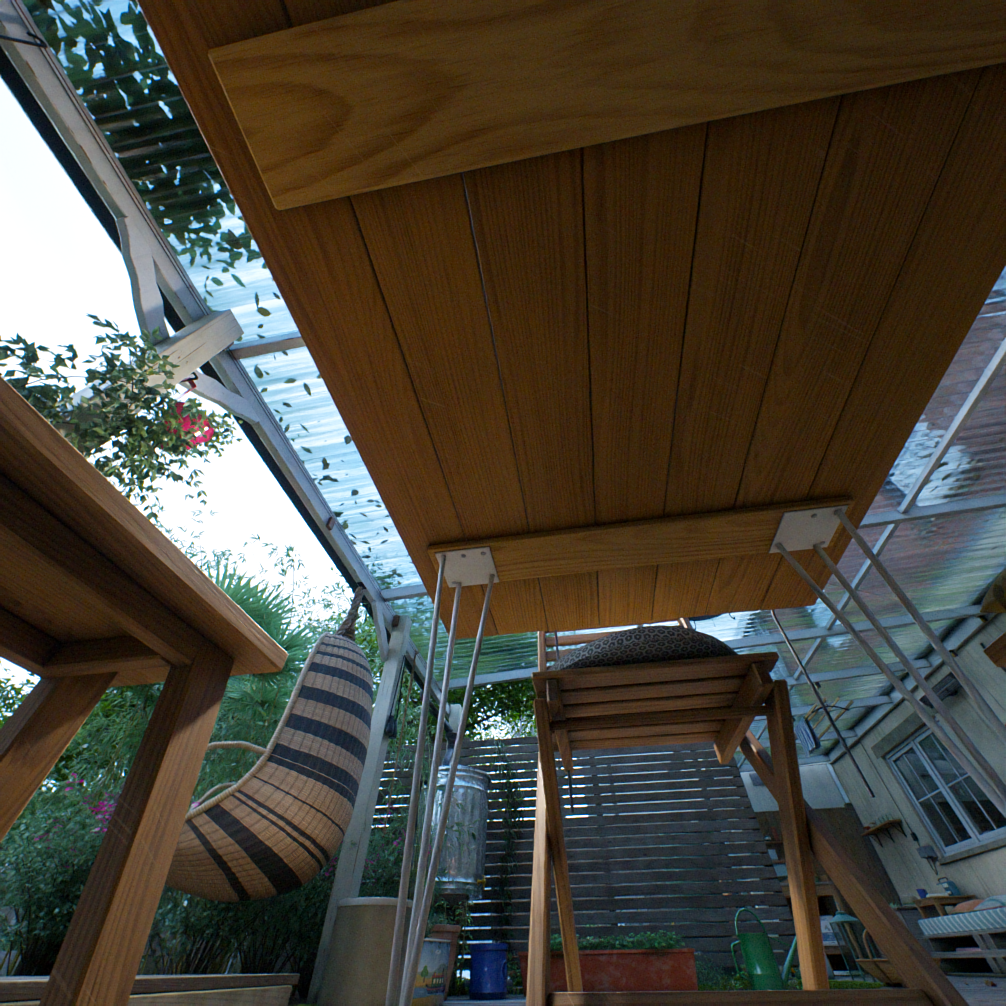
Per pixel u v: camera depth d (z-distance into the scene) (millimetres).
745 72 390
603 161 448
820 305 549
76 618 503
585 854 3646
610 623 1058
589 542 826
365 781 2531
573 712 762
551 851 653
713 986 2445
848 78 393
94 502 382
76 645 530
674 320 560
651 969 2330
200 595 481
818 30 372
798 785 617
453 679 4347
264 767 1794
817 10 364
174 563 453
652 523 799
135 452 1225
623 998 451
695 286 532
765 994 439
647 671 658
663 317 558
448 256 507
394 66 385
